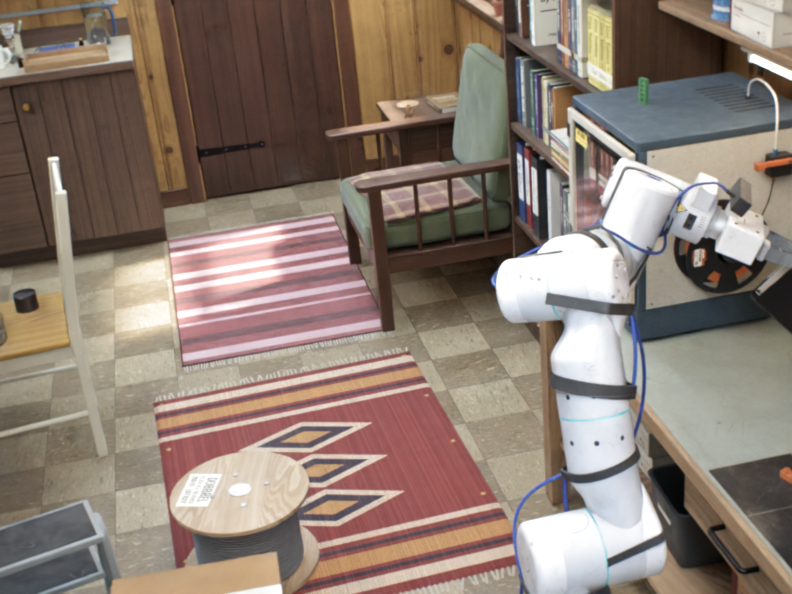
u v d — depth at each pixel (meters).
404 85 5.926
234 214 5.744
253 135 5.868
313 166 6.006
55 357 3.649
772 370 2.507
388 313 4.430
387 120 5.204
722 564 2.766
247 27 5.635
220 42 5.637
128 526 3.480
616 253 1.677
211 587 2.465
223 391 4.154
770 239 2.130
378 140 4.861
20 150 5.112
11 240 5.273
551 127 3.765
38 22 5.413
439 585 3.115
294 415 3.962
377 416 3.908
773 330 2.666
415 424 3.842
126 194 5.299
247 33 5.648
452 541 3.271
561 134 3.621
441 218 4.379
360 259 5.056
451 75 5.958
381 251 4.315
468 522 3.343
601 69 3.209
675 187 2.086
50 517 2.726
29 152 5.125
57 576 2.902
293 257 5.182
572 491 3.441
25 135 5.090
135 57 5.576
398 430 3.818
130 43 5.334
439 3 5.787
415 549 3.254
